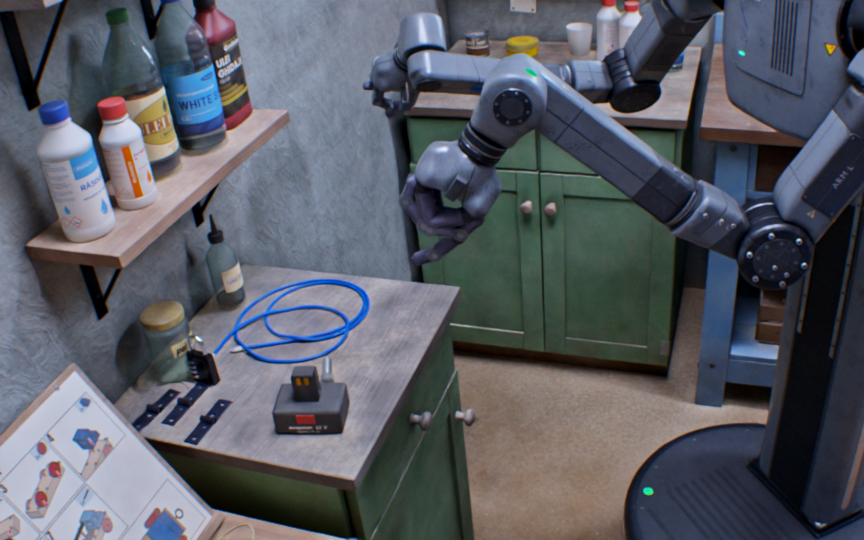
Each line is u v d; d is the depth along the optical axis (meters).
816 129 1.214
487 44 2.626
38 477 1.106
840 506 1.739
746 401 2.519
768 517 1.819
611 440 2.444
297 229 1.977
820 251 1.545
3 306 1.167
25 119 1.172
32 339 1.227
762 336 2.415
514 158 2.363
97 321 1.362
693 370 2.665
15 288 1.187
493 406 2.617
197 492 1.395
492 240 2.536
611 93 1.699
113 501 1.178
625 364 2.681
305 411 1.293
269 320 1.585
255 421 1.351
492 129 1.073
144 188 1.244
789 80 1.223
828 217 1.135
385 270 2.502
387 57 1.685
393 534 1.482
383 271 2.488
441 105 2.344
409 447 1.492
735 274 2.263
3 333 1.171
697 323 2.866
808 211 1.135
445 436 1.712
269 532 1.282
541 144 2.314
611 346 2.592
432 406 1.589
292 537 1.271
